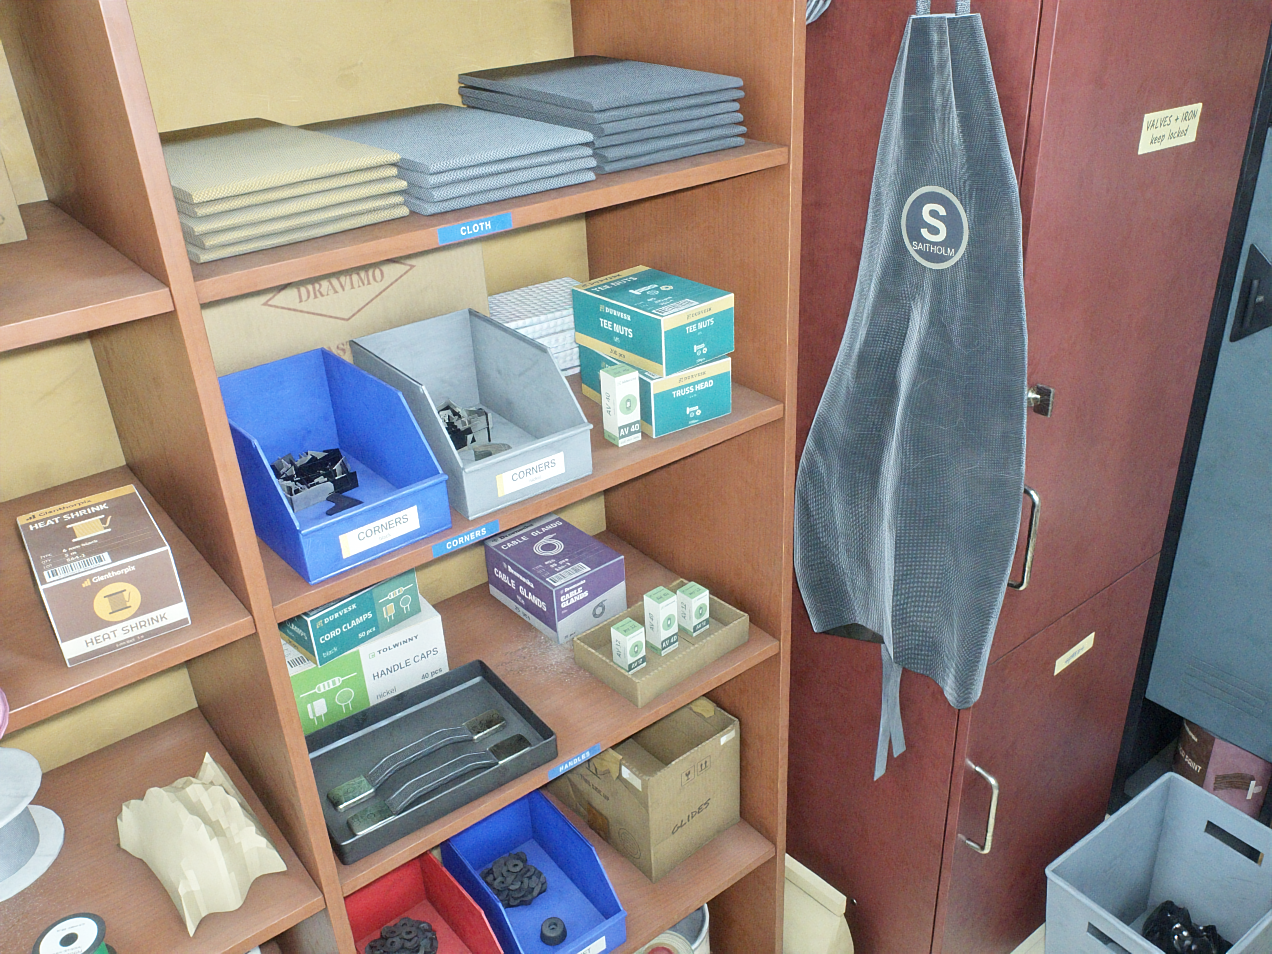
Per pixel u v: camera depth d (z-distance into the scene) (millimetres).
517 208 990
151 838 1140
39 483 1193
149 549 917
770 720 1552
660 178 1079
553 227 1490
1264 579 1834
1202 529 1894
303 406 1199
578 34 1397
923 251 1250
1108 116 1217
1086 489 1497
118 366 1091
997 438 1281
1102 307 1354
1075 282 1294
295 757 1043
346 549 1014
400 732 1339
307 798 1068
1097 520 1551
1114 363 1422
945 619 1434
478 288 1309
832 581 1572
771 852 1650
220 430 885
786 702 1528
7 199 950
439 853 1598
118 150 816
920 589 1420
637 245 1441
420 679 1407
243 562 938
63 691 884
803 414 1588
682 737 1735
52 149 1006
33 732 1285
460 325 1284
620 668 1374
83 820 1237
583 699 1384
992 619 1384
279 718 1018
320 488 1130
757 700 1562
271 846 1146
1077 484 1475
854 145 1354
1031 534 1367
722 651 1447
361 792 1237
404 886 1548
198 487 974
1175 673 2029
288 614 988
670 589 1530
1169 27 1231
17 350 1134
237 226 879
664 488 1577
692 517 1544
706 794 1613
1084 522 1528
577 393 1362
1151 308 1433
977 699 1512
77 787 1285
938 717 1567
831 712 1765
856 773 1764
